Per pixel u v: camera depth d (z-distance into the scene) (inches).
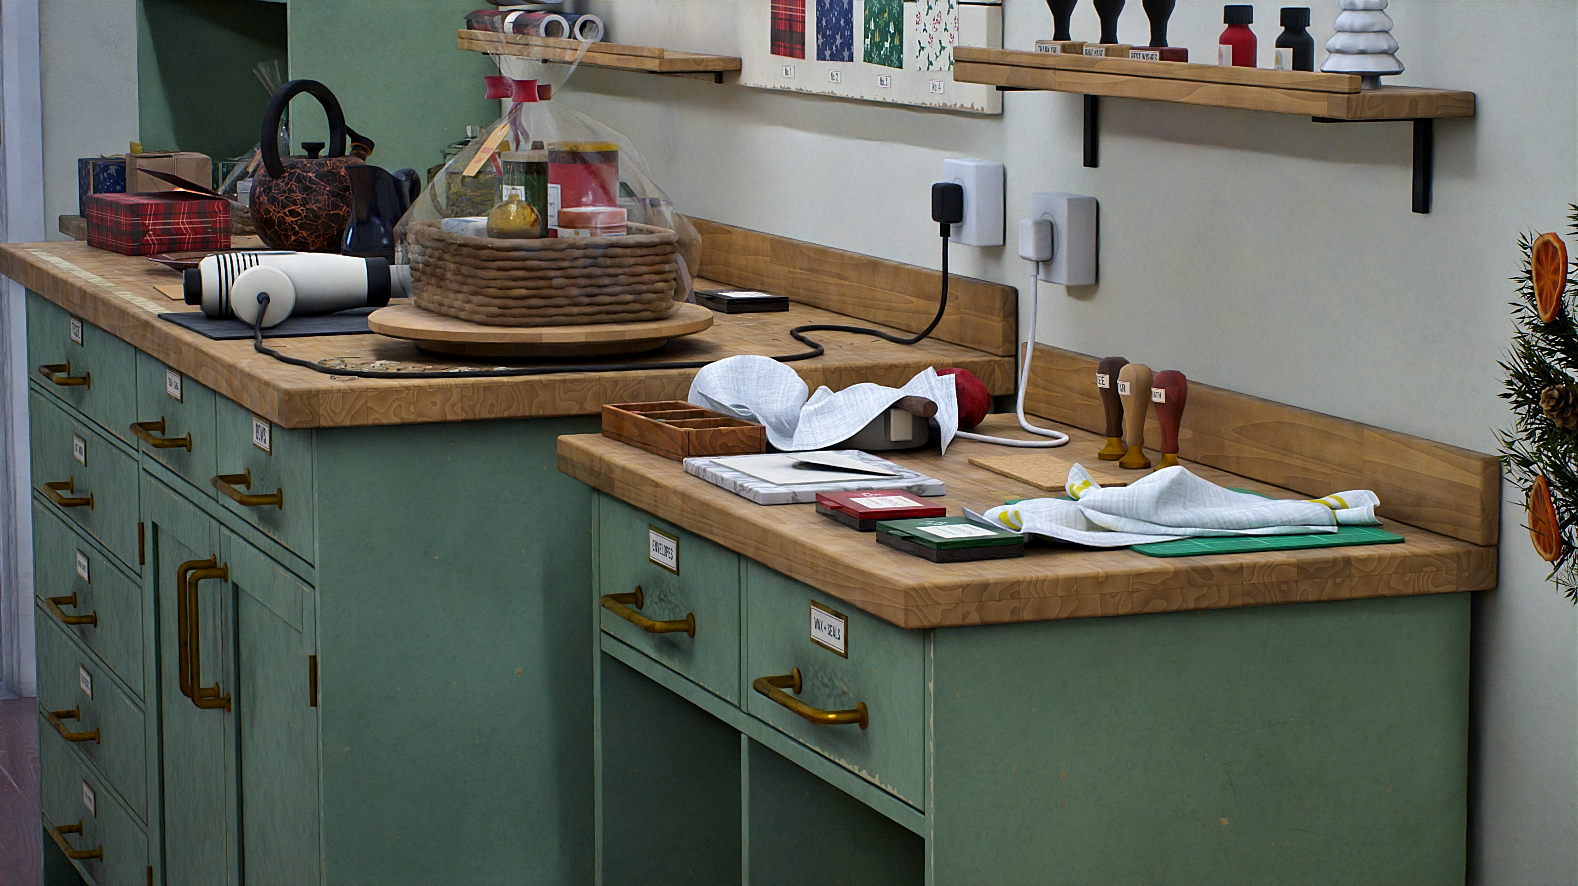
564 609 149.25
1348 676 118.37
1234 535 119.91
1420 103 118.38
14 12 260.44
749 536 125.09
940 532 117.59
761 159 181.18
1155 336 141.70
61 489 197.91
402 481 146.44
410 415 145.42
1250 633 117.04
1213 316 137.12
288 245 202.40
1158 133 140.65
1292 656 117.63
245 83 264.00
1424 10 122.00
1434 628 119.19
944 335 158.71
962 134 158.06
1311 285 130.03
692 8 187.03
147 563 179.21
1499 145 118.08
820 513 125.56
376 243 186.19
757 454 138.61
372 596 146.59
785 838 130.91
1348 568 117.24
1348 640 118.22
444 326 150.74
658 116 195.44
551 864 150.34
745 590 129.47
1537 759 117.68
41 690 210.88
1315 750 118.29
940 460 138.17
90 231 207.15
